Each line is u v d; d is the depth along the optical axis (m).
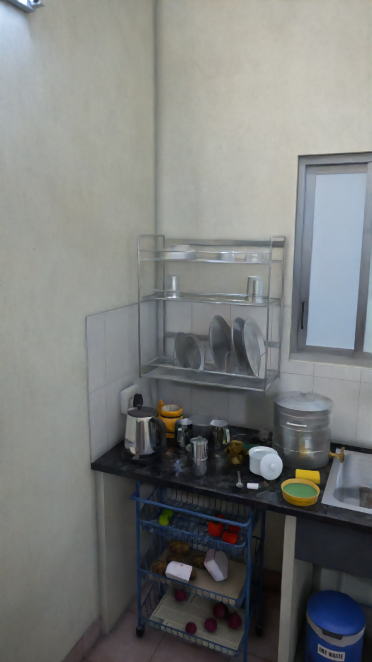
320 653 1.824
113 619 2.196
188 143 2.225
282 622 1.793
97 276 1.924
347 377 2.116
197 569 2.102
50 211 1.633
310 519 1.646
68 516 1.875
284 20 1.974
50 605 1.815
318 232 2.149
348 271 2.128
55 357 1.722
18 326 1.537
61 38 1.613
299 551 1.717
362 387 2.098
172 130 2.245
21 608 1.663
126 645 2.108
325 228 2.135
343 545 1.648
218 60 2.106
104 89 1.864
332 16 1.903
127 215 2.097
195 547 2.600
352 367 2.107
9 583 1.597
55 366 1.726
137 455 1.966
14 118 1.450
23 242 1.527
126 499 2.217
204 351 2.368
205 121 2.176
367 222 2.022
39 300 1.619
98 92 1.829
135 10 2.022
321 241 2.151
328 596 1.917
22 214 1.513
